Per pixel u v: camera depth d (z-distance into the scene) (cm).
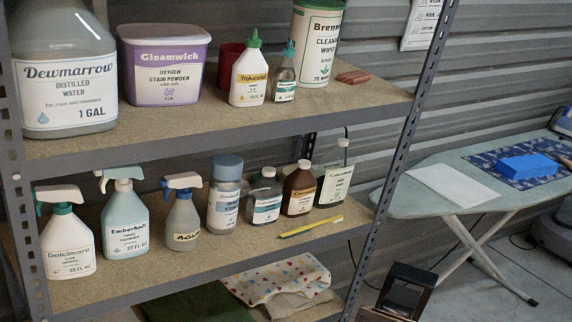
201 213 133.2
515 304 239.5
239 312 148.6
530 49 196.3
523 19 183.5
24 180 79.3
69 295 103.5
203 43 94.5
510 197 168.5
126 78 97.1
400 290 96.6
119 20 110.4
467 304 236.4
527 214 294.2
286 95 106.0
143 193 140.7
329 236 131.5
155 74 94.8
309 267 163.5
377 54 156.1
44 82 77.3
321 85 117.5
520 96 215.8
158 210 132.2
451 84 183.4
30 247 86.9
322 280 161.5
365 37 150.2
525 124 229.0
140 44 90.2
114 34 111.4
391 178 130.4
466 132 209.6
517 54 194.0
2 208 119.0
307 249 129.8
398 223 223.6
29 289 91.8
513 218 282.0
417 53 164.9
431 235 243.8
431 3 154.5
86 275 108.6
